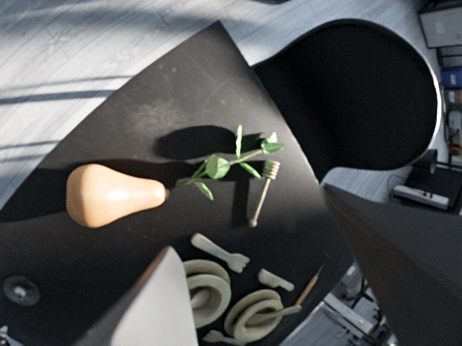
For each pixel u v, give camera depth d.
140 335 0.055
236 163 0.329
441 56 2.340
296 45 0.498
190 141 0.291
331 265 0.511
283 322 0.477
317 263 0.479
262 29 1.083
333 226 0.475
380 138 0.591
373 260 0.054
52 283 0.232
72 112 0.772
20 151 0.691
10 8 0.534
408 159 0.557
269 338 0.470
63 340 0.245
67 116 0.766
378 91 0.495
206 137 0.300
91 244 0.253
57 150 0.216
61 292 0.239
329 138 0.716
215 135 0.306
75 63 0.734
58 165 0.219
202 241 0.321
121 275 0.279
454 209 1.746
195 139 0.294
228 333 0.383
